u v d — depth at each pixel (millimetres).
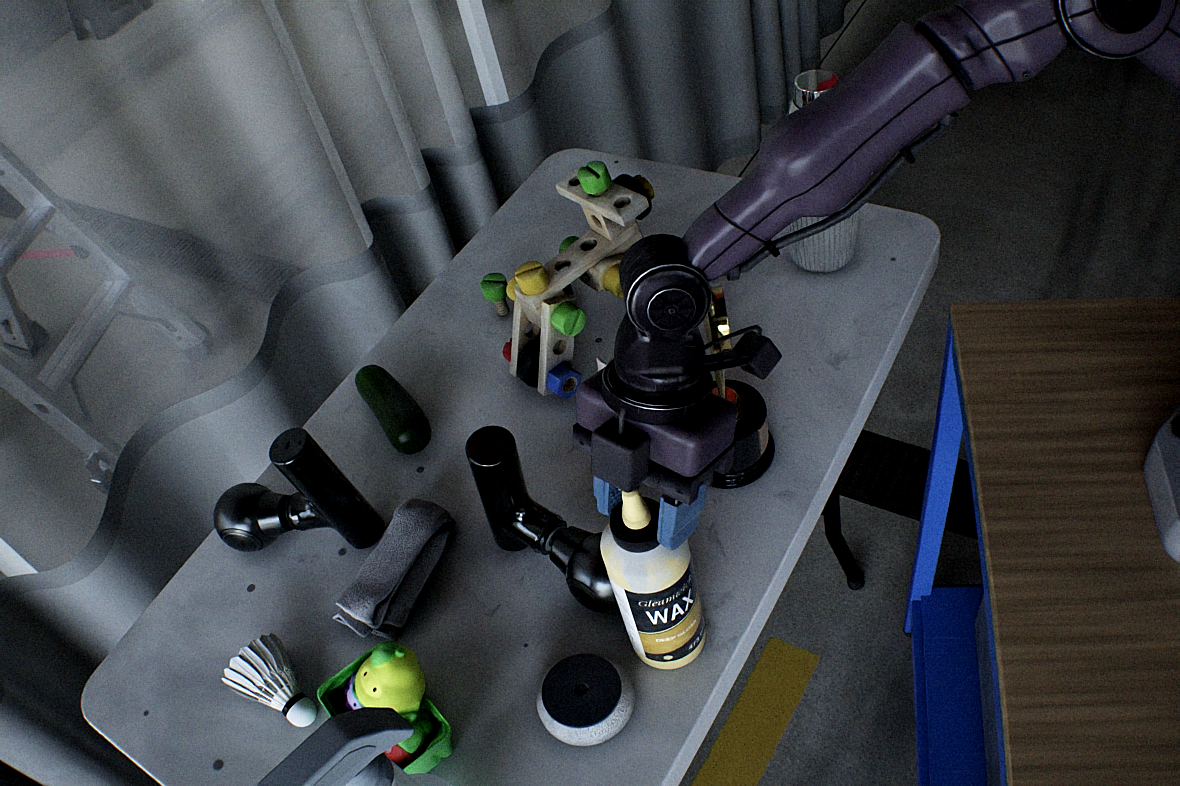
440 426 1006
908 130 491
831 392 931
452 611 849
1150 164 2142
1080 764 636
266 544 916
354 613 816
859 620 1535
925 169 2285
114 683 861
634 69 1856
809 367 959
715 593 809
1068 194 2125
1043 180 2176
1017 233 2070
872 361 947
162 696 842
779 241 537
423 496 946
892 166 510
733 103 2236
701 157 2139
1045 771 639
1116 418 832
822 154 493
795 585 1605
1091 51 454
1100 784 622
